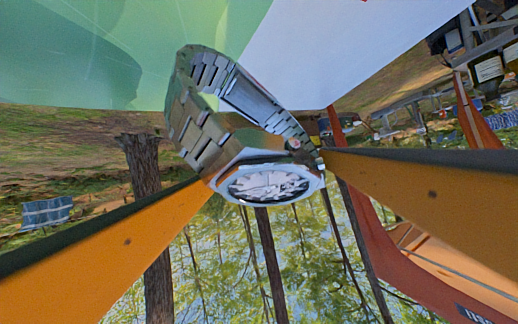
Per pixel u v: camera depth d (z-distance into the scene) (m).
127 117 1.860
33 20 0.250
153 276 2.192
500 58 0.817
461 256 1.192
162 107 0.480
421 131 4.069
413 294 0.880
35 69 0.317
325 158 0.060
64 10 0.240
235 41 0.314
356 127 6.448
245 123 2.854
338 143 1.069
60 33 0.265
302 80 0.506
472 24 0.965
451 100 5.843
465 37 0.866
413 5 0.361
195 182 0.051
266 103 0.085
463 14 0.868
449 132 7.034
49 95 0.378
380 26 0.383
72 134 2.052
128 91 0.391
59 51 0.289
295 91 0.566
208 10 0.256
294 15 0.295
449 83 3.708
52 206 1.992
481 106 3.245
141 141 2.348
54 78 0.337
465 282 1.037
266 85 0.484
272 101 0.087
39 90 0.363
